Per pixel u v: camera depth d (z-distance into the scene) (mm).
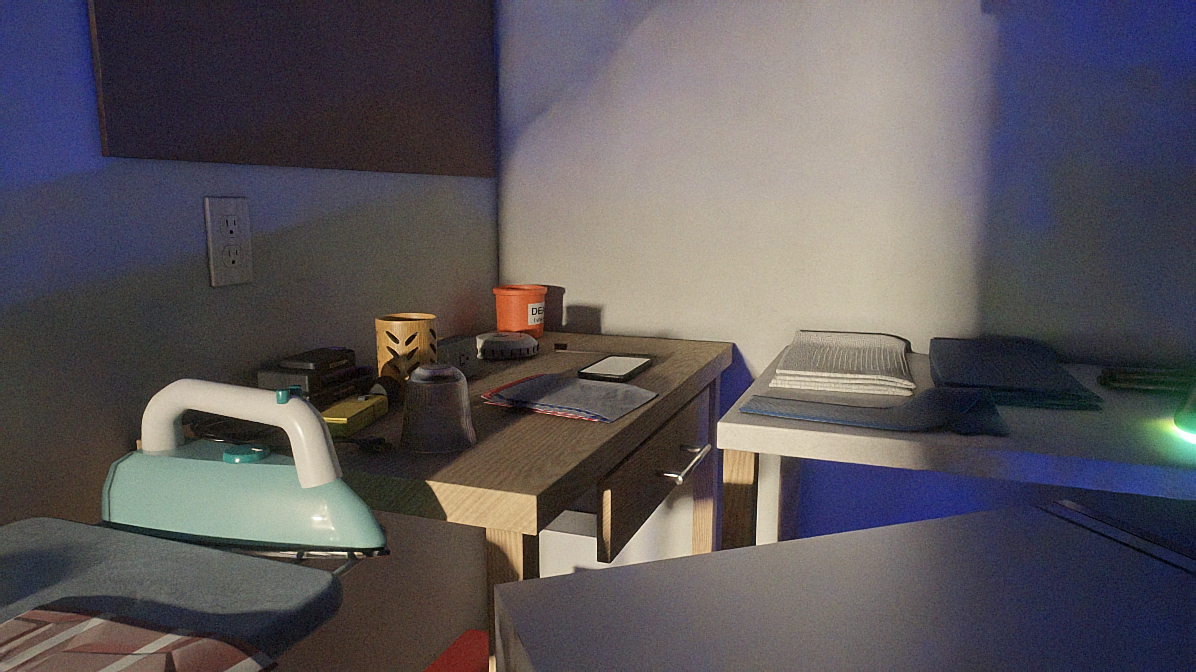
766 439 1012
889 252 1492
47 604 600
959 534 773
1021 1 1359
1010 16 1368
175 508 744
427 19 1449
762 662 558
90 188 888
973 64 1398
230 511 733
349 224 1299
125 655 531
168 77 959
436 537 1605
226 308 1075
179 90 974
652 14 1577
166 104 959
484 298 1727
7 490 825
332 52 1222
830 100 1487
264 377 1090
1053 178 1382
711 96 1561
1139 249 1354
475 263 1682
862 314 1525
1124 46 1318
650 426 1109
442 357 1218
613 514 979
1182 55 1293
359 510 725
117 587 631
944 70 1415
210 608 599
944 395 1035
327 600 628
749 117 1542
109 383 923
